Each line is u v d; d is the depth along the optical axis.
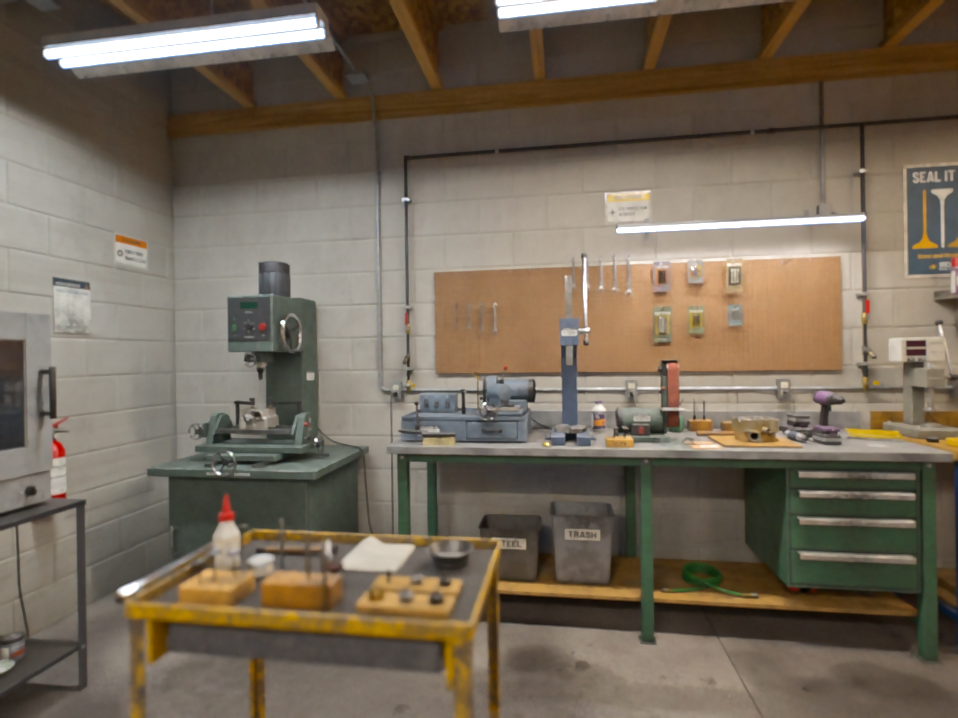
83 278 2.882
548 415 3.126
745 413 2.957
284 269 3.045
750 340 2.964
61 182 2.758
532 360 3.153
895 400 2.878
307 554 1.098
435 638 0.965
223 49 2.258
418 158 3.233
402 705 2.014
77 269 2.842
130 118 3.209
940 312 2.839
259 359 2.857
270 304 2.814
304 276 3.403
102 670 2.271
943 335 2.685
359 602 1.065
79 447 2.840
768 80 2.933
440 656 1.003
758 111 2.978
